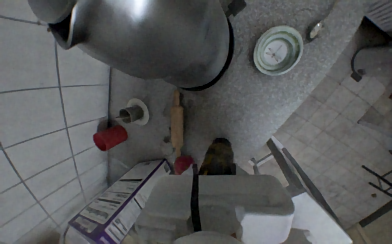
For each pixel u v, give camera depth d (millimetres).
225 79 280
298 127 1033
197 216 117
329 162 1042
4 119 190
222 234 88
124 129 463
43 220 378
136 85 371
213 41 150
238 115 301
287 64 220
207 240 75
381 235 830
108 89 410
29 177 283
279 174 1264
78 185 491
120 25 61
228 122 317
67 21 85
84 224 239
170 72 121
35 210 332
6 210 237
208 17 96
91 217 256
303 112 977
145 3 56
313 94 905
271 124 283
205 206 119
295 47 205
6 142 206
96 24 58
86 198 586
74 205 520
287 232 105
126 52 76
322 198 520
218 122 326
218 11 141
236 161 354
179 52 95
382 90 707
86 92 343
